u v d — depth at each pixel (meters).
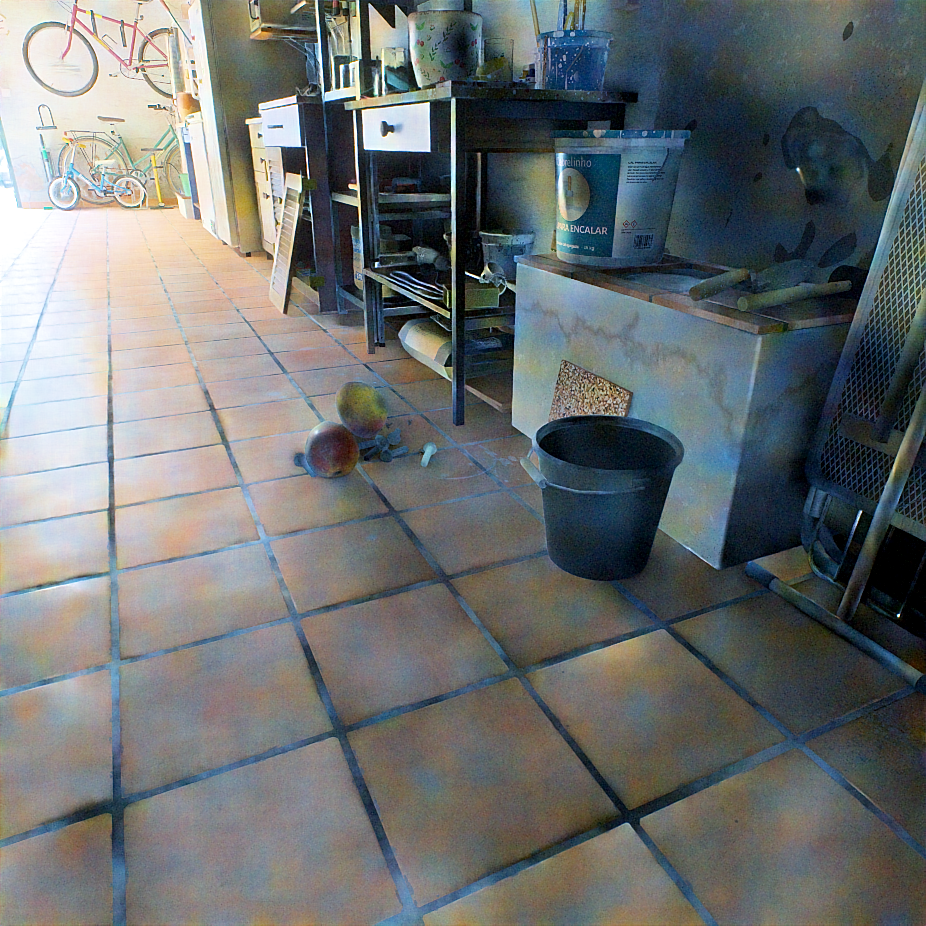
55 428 1.845
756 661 1.028
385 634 1.081
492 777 0.839
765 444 1.165
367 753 0.871
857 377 1.068
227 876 0.725
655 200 1.502
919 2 1.109
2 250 4.785
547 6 2.018
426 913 0.692
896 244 1.009
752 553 1.262
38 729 0.904
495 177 2.463
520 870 0.733
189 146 6.414
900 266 1.005
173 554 1.286
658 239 1.559
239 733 0.899
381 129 1.866
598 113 1.710
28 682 0.983
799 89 1.325
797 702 0.953
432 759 0.863
